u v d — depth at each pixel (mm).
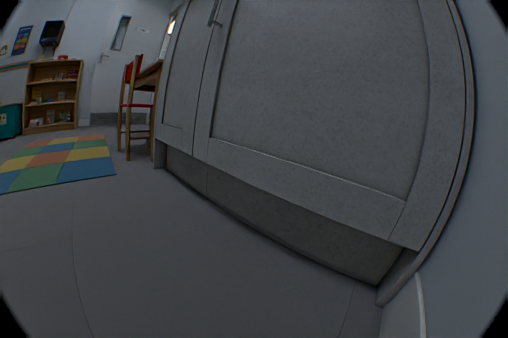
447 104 110
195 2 425
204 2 392
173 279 227
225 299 215
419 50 122
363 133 209
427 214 145
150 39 1789
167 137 559
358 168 220
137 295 166
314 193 260
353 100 211
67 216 233
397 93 166
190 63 449
